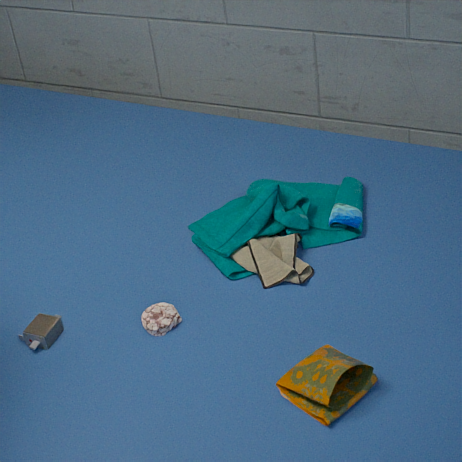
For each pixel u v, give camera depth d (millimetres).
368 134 2105
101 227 1741
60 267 1645
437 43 1906
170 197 1805
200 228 1668
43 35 2370
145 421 1305
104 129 2081
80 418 1323
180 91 2275
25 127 2132
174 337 1451
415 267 1536
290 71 2102
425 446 1213
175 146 1978
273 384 1340
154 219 1745
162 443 1266
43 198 1854
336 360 1305
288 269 1530
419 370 1332
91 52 2331
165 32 2195
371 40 1969
